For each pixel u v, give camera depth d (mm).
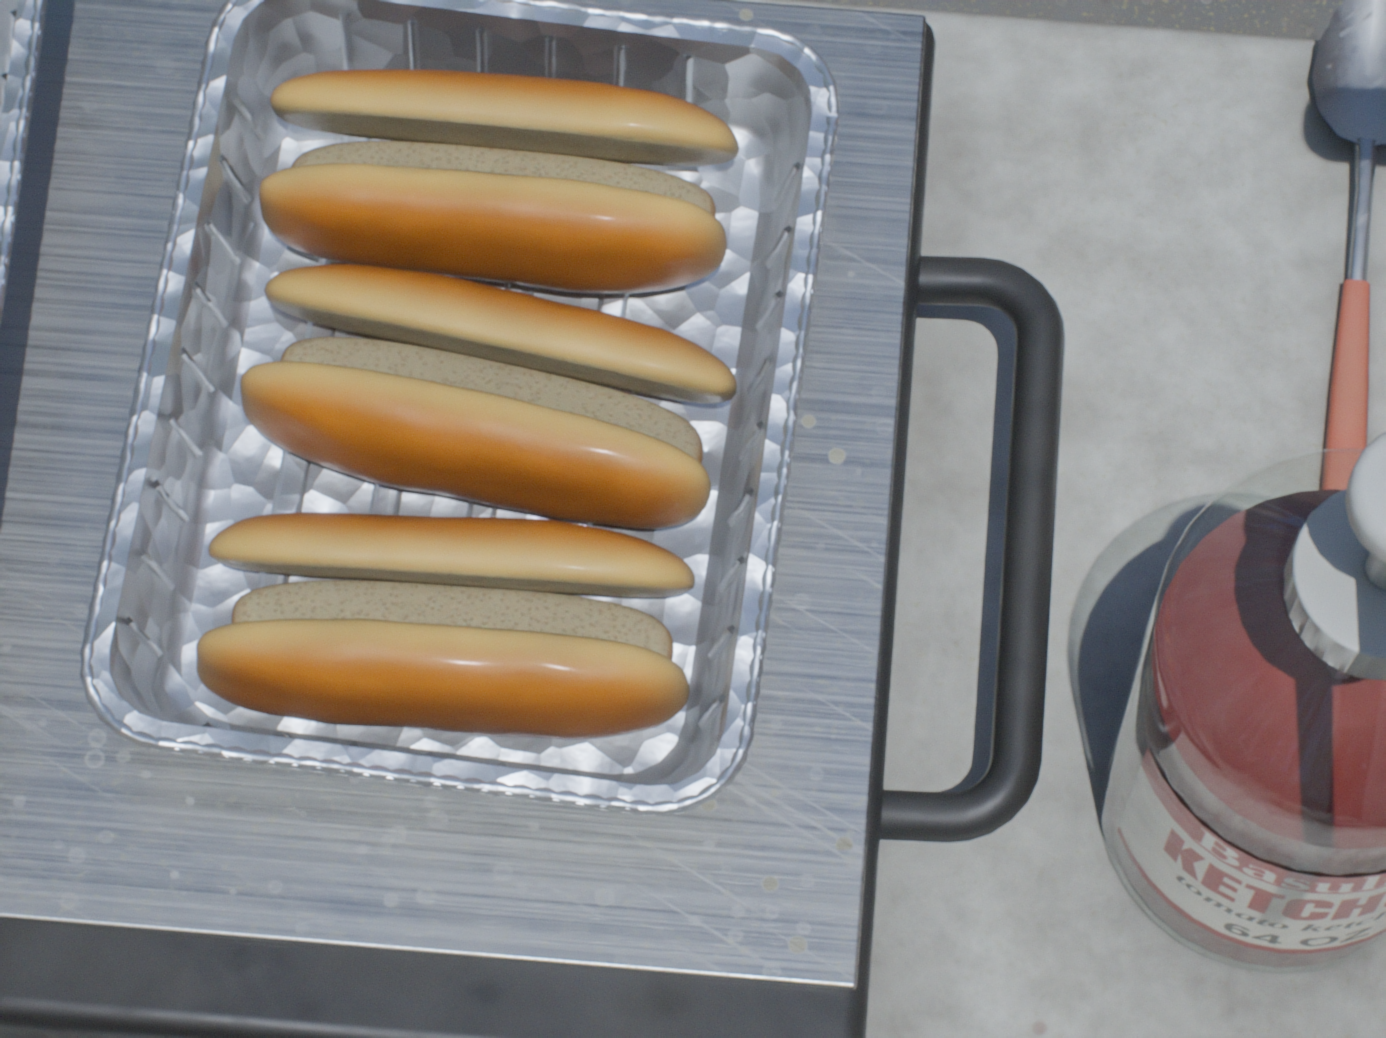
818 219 1181
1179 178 1298
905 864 1212
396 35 1222
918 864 1212
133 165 1232
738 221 1225
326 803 1156
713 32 1205
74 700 1167
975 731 1228
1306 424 1266
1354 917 1133
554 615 1164
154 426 1157
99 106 1240
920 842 1215
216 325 1203
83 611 1178
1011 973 1200
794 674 1171
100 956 1143
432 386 1154
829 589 1181
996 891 1209
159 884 1147
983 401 1269
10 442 1198
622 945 1141
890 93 1242
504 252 1185
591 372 1172
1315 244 1290
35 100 1240
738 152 1234
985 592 1245
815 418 1202
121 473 1150
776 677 1171
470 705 1129
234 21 1206
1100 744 1227
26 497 1191
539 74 1229
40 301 1215
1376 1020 1195
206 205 1188
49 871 1148
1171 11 1647
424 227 1181
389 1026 1136
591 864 1150
